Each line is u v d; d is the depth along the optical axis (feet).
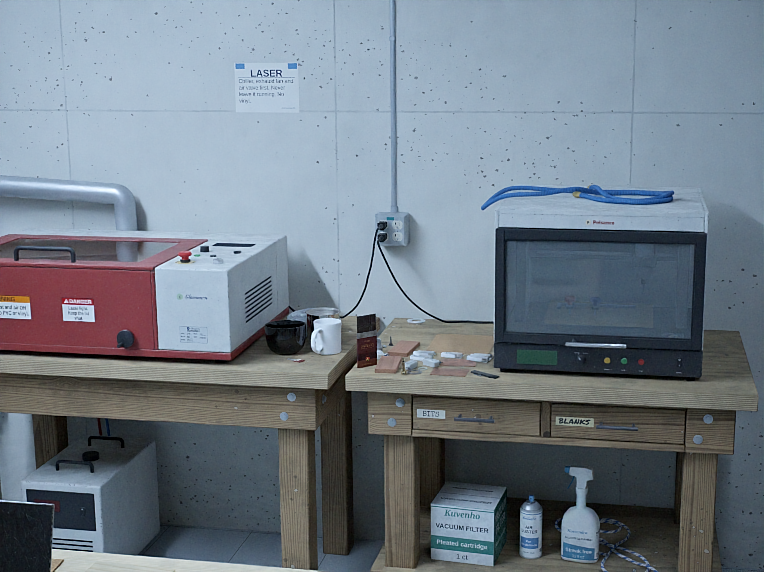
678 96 12.363
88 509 12.636
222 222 13.642
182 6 13.222
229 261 11.757
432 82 12.841
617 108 12.510
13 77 13.792
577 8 12.386
